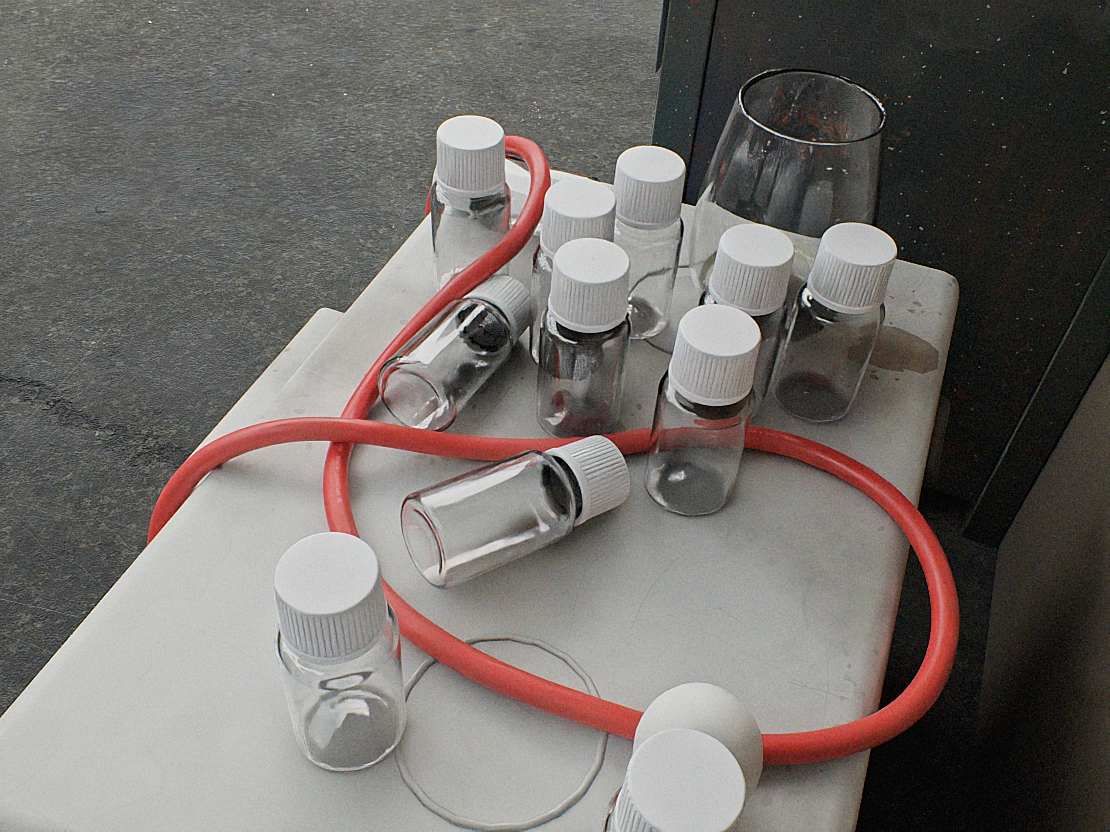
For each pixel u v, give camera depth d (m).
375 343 0.533
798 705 0.404
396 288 0.564
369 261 1.122
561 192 0.472
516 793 0.374
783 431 0.505
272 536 0.446
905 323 0.566
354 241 1.145
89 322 1.032
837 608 0.436
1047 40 0.627
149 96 1.327
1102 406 0.715
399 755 0.379
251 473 0.469
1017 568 0.807
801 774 0.384
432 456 0.482
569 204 0.466
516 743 0.387
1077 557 0.663
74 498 0.881
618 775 0.380
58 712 0.386
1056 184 0.681
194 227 1.146
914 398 0.526
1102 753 0.521
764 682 0.410
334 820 0.364
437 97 1.365
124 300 1.057
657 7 1.581
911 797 0.739
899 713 0.394
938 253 0.742
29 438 0.924
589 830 0.366
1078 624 0.619
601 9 1.566
